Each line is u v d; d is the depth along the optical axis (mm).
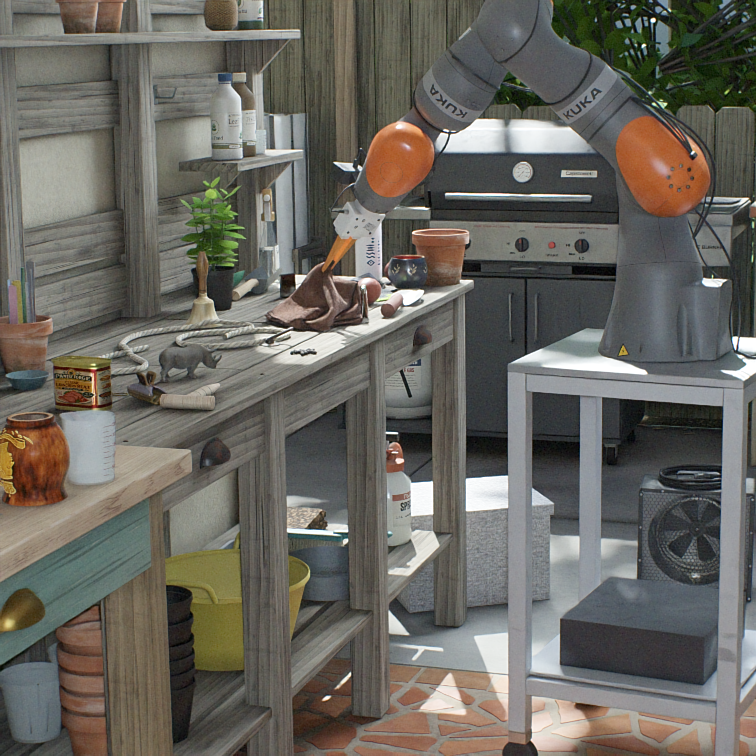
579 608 3726
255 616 3375
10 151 3392
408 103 6982
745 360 3536
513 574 3615
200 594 3829
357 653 3990
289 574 3787
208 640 3568
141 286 3989
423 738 3888
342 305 3827
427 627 4609
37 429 2331
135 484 2470
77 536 2314
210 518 4561
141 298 3995
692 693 3517
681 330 3542
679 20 8770
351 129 7009
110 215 3910
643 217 3590
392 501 4424
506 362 6257
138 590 2614
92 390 2997
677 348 3523
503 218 6158
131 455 2611
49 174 3689
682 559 4778
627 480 6061
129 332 3807
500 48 3394
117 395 3134
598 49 8789
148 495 2511
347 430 3899
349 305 3874
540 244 6097
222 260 4074
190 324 3817
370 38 6981
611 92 3464
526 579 3611
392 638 4530
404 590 4758
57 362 3015
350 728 3949
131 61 3897
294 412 3431
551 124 6239
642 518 4779
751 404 6782
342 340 3664
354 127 7004
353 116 6997
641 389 3429
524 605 3617
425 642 4496
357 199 3743
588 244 6037
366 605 3962
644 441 6624
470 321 6270
